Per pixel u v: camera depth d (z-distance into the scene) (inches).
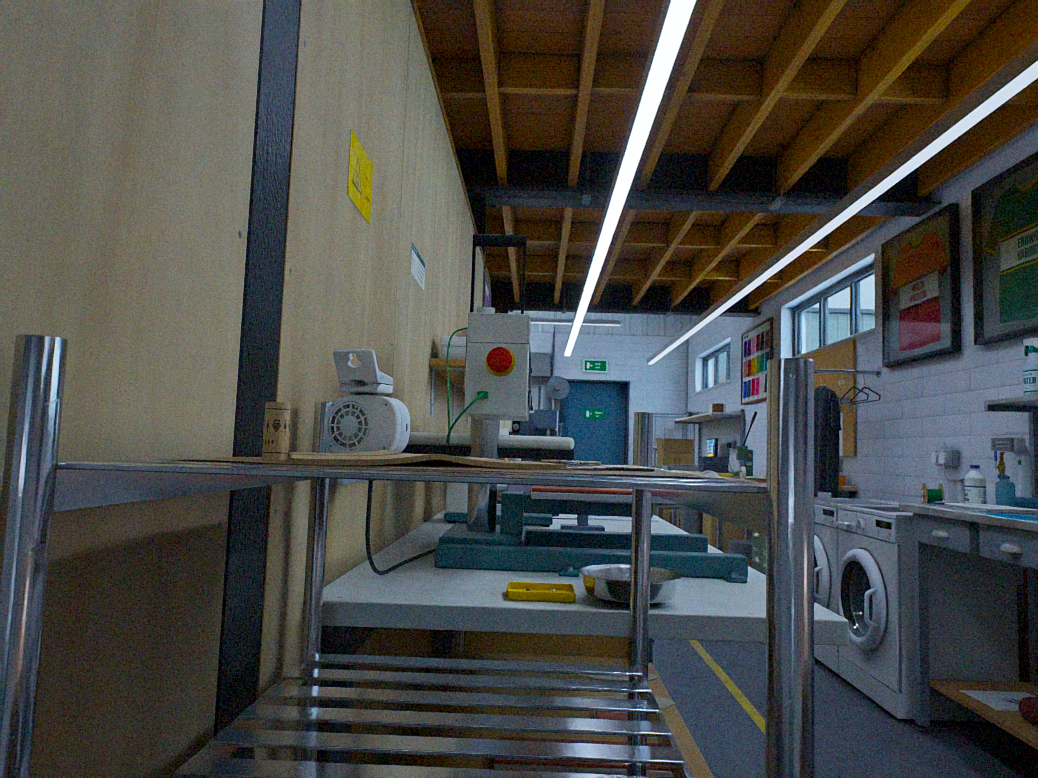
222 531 29.59
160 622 24.86
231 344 29.88
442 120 88.46
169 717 25.70
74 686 20.26
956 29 109.01
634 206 163.39
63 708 19.81
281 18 34.29
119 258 21.77
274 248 34.33
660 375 413.66
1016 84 89.40
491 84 114.10
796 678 15.04
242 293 30.82
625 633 39.78
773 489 15.61
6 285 17.20
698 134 147.55
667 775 60.36
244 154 30.57
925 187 152.86
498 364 45.10
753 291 274.22
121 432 22.16
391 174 60.02
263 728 34.89
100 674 21.47
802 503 15.36
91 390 20.61
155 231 23.74
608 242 162.32
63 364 16.48
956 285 147.46
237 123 29.78
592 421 418.69
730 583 49.87
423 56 73.58
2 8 16.80
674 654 156.27
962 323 146.38
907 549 122.13
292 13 35.74
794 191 160.46
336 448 34.20
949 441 149.67
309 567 37.24
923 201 159.72
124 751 22.89
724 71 119.29
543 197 154.96
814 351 224.70
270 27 32.98
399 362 66.05
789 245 166.13
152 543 24.17
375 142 54.02
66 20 19.04
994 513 102.16
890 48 106.62
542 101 135.84
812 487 15.54
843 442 199.27
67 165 19.26
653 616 39.83
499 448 63.55
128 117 22.00
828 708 125.52
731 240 192.94
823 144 131.73
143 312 23.18
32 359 15.95
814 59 118.31
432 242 83.55
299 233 37.79
